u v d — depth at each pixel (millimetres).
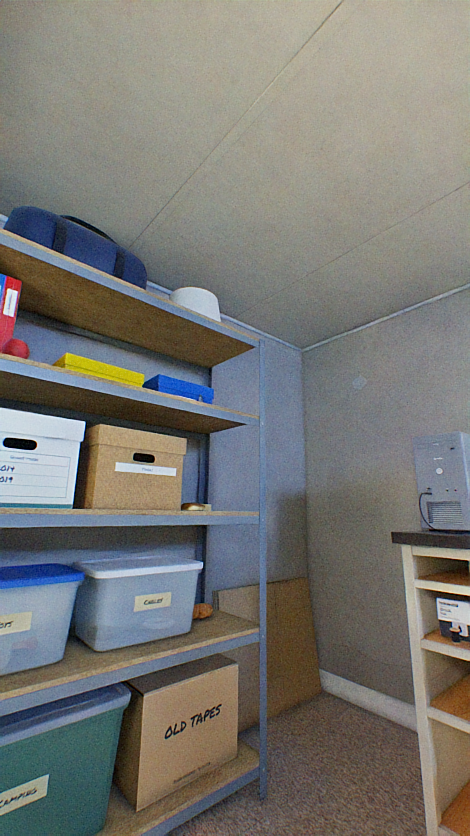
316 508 2418
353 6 878
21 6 892
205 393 1651
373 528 2103
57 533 1468
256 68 1008
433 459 1430
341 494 2296
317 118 1133
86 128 1175
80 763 1024
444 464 1398
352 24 914
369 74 1017
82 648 1206
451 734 1277
